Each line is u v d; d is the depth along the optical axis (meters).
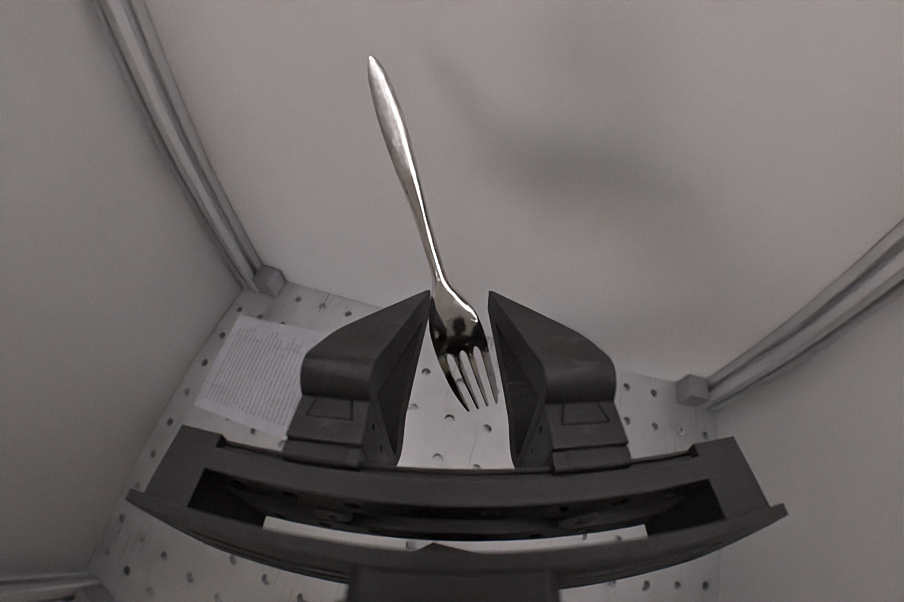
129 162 0.236
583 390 0.071
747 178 0.178
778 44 0.104
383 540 0.297
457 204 0.293
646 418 0.393
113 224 0.238
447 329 0.133
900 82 0.074
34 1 0.085
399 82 0.209
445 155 0.254
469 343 0.133
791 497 0.207
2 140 0.106
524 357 0.089
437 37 0.176
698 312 0.303
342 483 0.057
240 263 0.432
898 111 0.085
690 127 0.171
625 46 0.147
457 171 0.264
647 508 0.070
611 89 0.173
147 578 0.215
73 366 0.211
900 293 0.137
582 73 0.171
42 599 0.123
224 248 0.415
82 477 0.215
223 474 0.056
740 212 0.201
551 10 0.144
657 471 0.057
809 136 0.132
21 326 0.152
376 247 0.375
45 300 0.174
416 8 0.161
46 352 0.179
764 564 0.201
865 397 0.159
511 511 0.056
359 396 0.072
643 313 0.333
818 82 0.105
